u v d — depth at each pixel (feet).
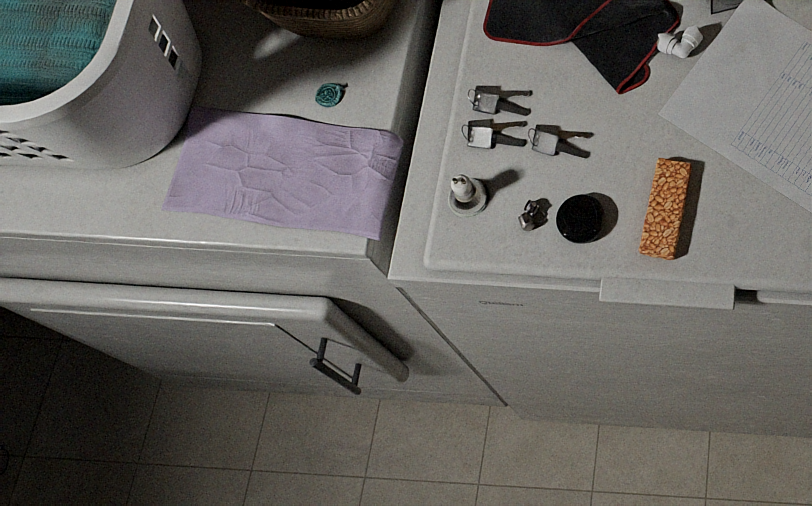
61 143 3.641
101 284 4.431
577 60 4.165
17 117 3.226
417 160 4.061
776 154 4.014
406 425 6.589
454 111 4.061
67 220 3.923
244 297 4.412
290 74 4.202
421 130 4.115
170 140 4.048
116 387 6.640
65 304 4.412
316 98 4.141
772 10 4.278
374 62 4.235
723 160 4.000
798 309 3.936
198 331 4.673
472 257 3.814
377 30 4.265
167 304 4.394
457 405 6.648
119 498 6.366
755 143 4.031
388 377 5.400
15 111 3.235
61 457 6.456
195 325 4.574
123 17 3.383
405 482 6.447
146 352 5.138
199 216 3.943
